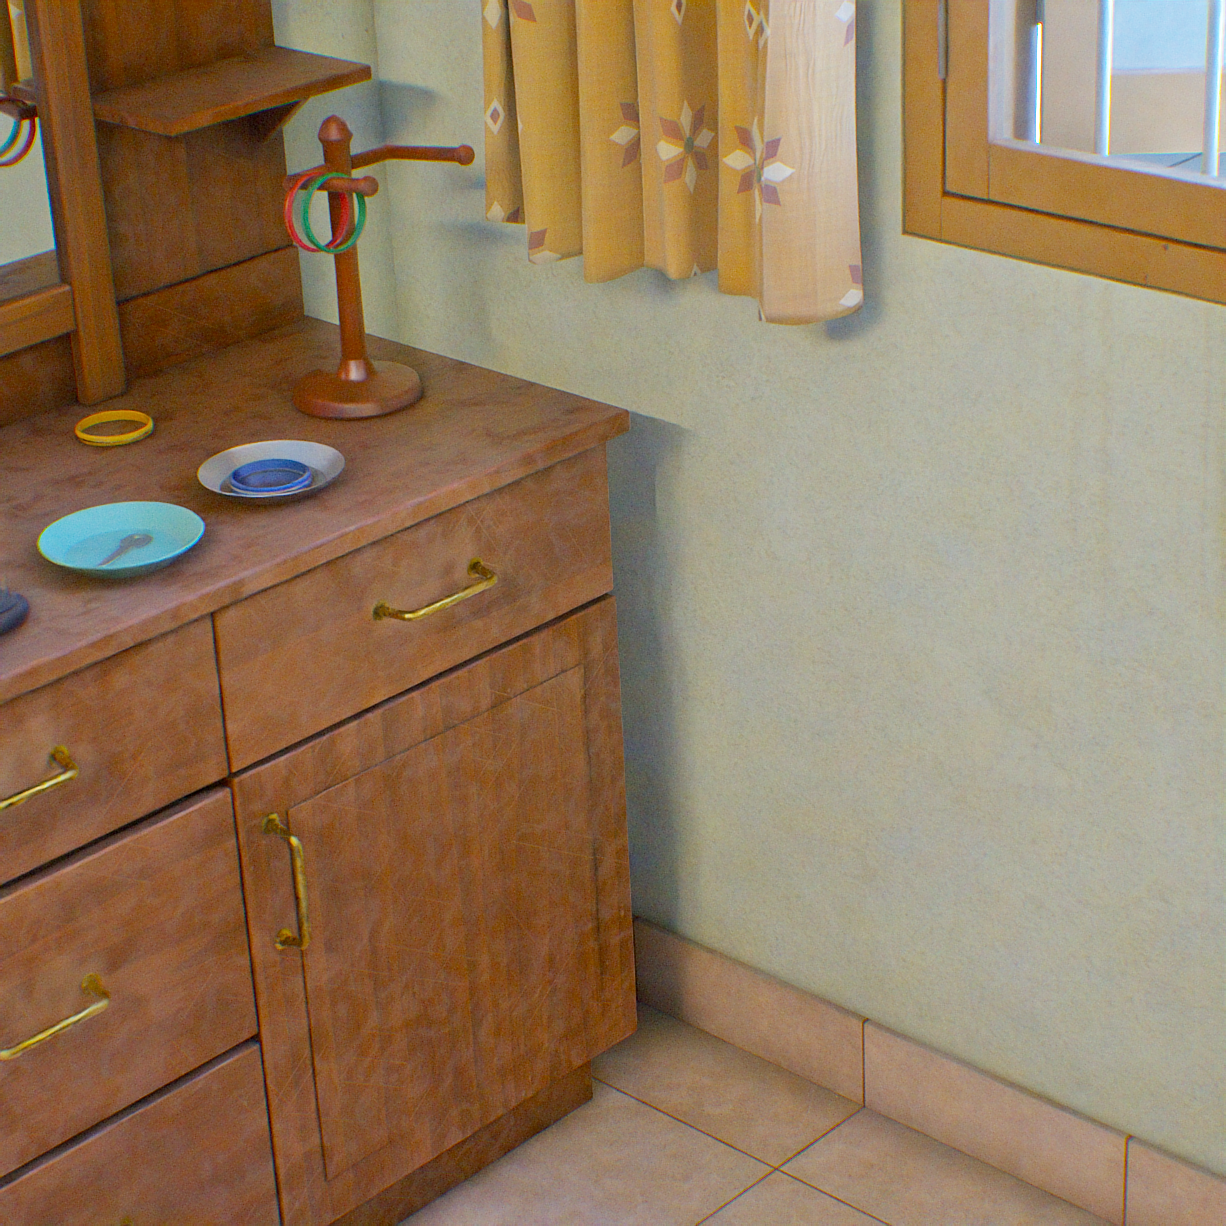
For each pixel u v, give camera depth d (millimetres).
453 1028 2615
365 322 2929
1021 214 2369
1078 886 2573
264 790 2365
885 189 2457
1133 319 2324
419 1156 2630
